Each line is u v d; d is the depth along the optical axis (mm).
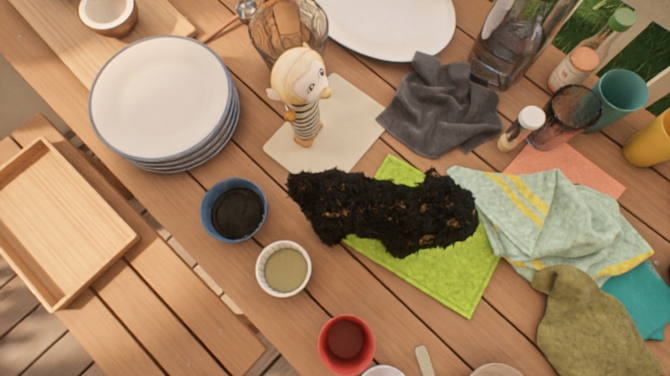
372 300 679
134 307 972
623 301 664
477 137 764
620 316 653
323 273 693
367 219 590
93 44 814
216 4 864
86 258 1001
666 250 700
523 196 698
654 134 668
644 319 656
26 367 1350
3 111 1289
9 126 1331
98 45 814
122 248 976
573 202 665
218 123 689
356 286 686
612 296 663
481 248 699
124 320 964
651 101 844
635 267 687
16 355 1359
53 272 992
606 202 704
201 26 847
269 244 709
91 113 697
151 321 962
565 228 664
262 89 801
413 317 670
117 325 960
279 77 556
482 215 709
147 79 733
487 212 690
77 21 831
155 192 739
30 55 829
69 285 982
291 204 730
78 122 783
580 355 626
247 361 934
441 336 661
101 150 765
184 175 749
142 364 934
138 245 1017
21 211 1039
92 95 708
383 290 684
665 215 719
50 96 800
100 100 709
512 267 694
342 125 773
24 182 1062
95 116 696
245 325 972
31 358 1355
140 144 688
